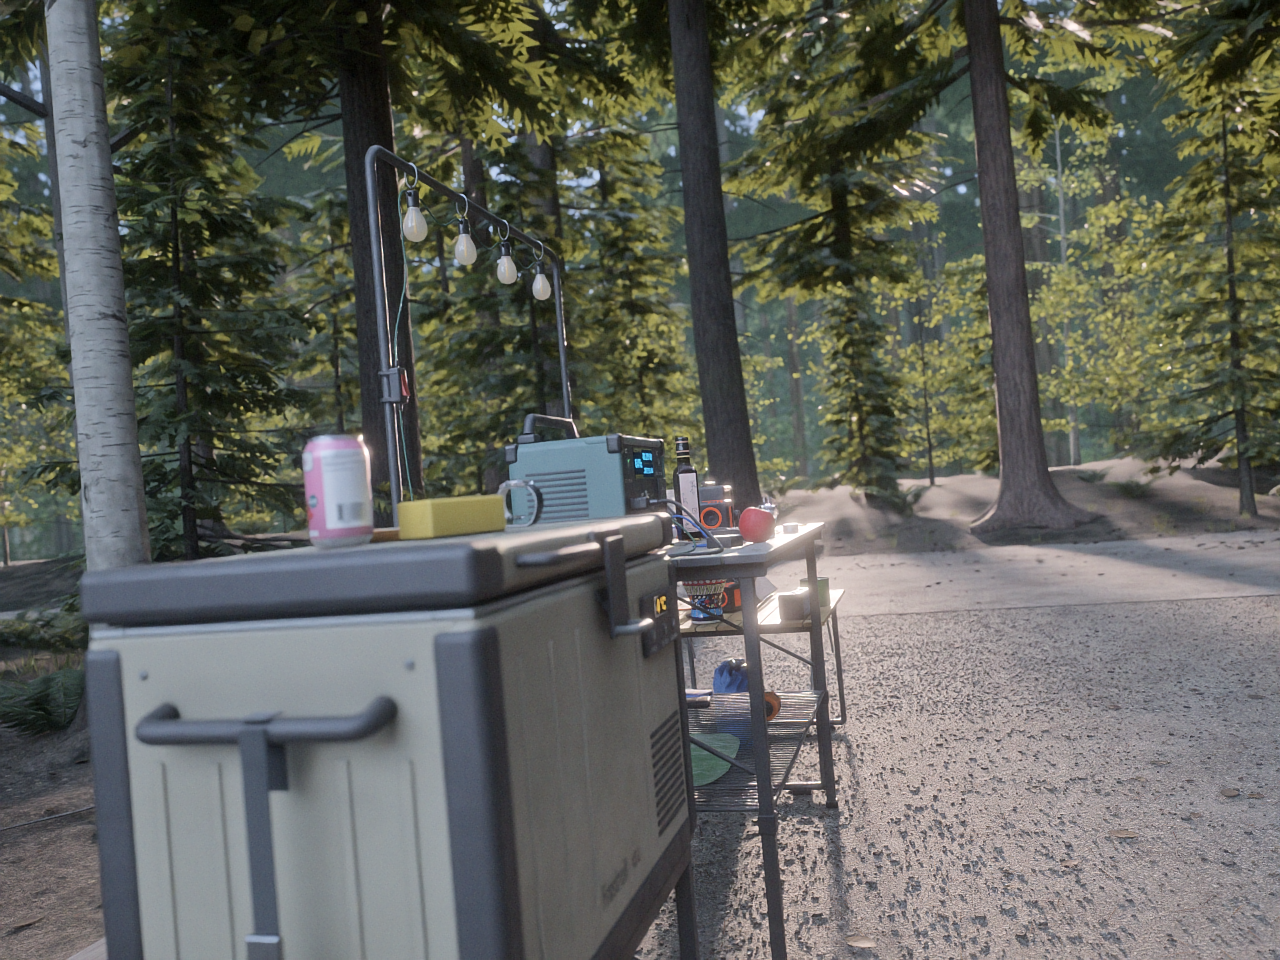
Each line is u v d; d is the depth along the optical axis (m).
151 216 5.554
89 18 4.113
